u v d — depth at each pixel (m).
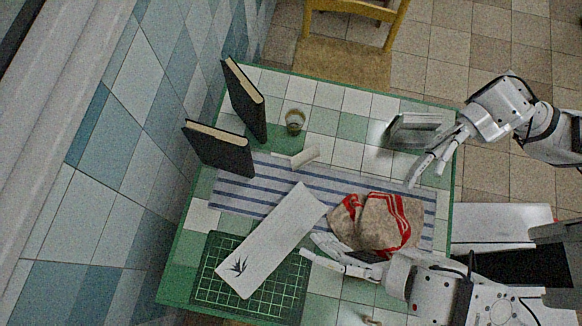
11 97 0.434
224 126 0.920
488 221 1.267
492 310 0.518
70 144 0.498
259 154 0.901
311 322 0.784
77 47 0.520
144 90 0.704
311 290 0.805
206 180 0.871
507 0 2.112
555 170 1.773
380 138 0.940
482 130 0.675
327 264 0.582
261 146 0.909
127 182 0.716
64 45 0.497
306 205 0.837
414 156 0.930
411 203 0.866
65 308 0.595
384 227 0.815
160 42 0.727
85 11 0.524
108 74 0.574
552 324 1.168
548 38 2.041
